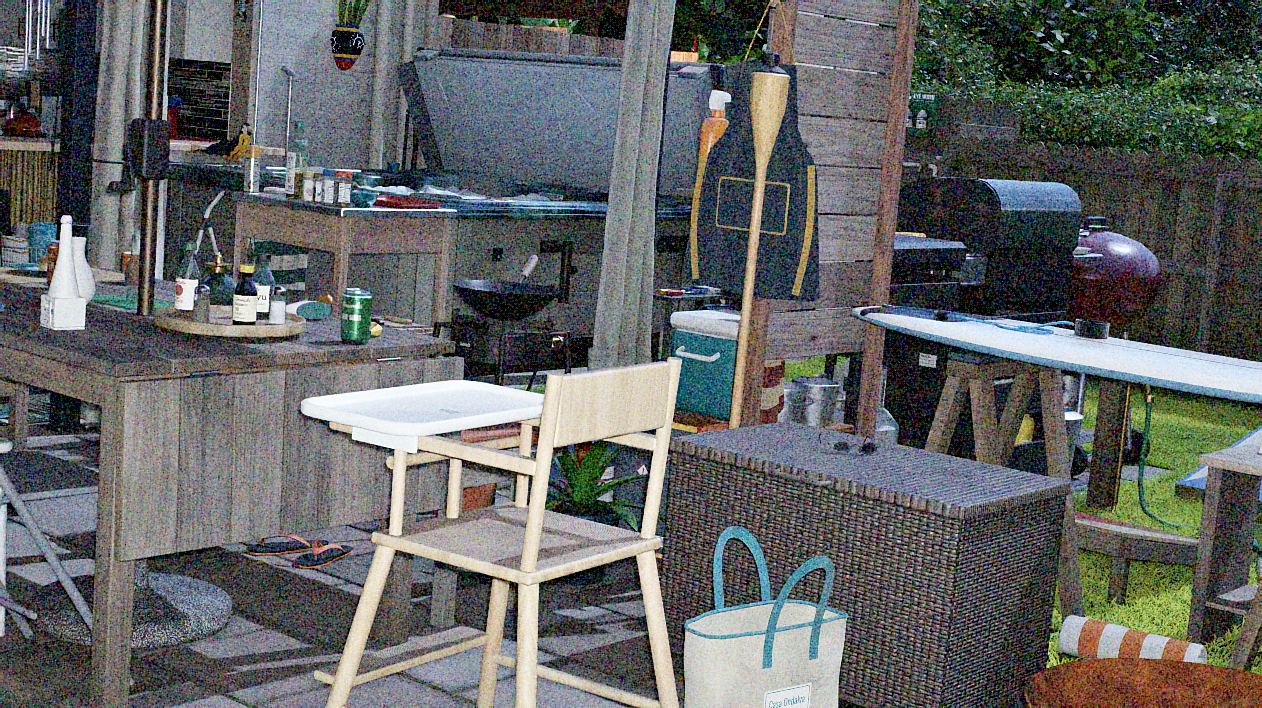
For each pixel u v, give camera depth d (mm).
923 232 6373
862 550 3949
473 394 3288
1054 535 4144
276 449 3746
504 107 10293
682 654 4328
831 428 5393
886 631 3918
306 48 10655
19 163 8695
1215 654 4715
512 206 8327
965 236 6263
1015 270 6343
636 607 4723
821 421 5402
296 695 3832
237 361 3682
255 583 4653
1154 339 9847
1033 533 4059
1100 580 5437
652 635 3085
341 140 10967
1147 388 6329
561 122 10049
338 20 10785
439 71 10508
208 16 10305
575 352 8874
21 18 11337
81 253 4232
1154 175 9760
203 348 3739
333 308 6062
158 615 4120
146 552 3525
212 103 10597
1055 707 3216
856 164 5217
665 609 4330
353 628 2973
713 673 3393
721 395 5400
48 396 6967
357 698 3844
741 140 4835
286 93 10592
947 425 4621
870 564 3937
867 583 3944
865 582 3948
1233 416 9075
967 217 6254
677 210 9258
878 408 5839
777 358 5057
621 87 8420
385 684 3949
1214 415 8980
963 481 4040
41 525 5052
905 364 6465
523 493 3218
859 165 5230
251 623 4309
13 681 3769
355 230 6055
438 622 4395
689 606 4280
